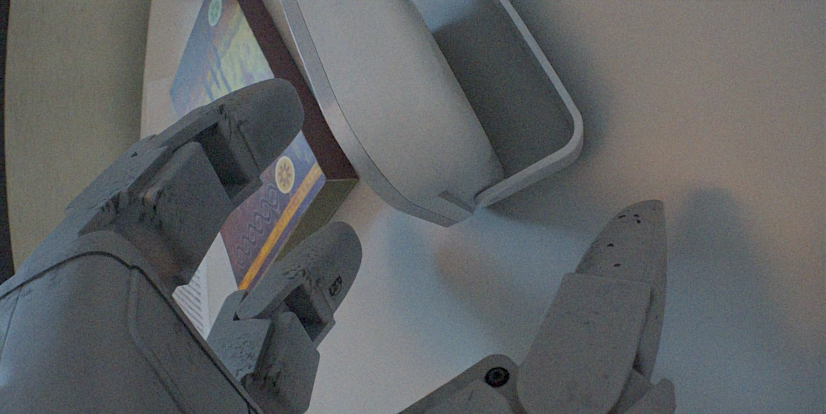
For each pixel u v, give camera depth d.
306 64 0.098
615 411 0.055
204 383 0.070
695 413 0.115
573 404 0.056
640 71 0.121
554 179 0.143
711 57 0.107
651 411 0.051
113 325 0.055
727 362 0.109
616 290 0.069
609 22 0.125
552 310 0.070
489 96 0.157
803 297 0.095
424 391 0.190
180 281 0.100
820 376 0.091
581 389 0.057
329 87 0.095
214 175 0.110
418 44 0.090
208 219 0.104
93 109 0.445
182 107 0.304
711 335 0.112
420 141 0.093
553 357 0.063
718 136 0.108
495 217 0.160
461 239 0.171
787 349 0.098
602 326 0.064
